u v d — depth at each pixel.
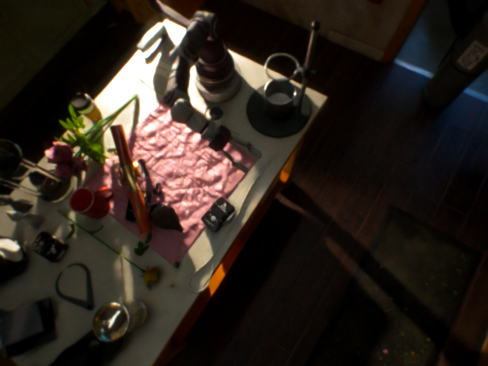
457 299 1.577
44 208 0.964
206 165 0.969
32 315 0.781
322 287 1.648
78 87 2.194
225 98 1.024
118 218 0.934
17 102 2.161
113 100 1.076
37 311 0.788
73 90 2.189
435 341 1.524
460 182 1.774
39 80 2.215
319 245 1.719
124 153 0.870
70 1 2.067
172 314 0.835
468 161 1.811
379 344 1.538
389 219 1.732
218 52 0.878
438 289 1.599
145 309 0.833
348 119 1.957
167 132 1.018
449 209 1.730
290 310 1.623
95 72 2.226
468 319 1.548
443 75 1.737
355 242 1.710
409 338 1.537
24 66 2.029
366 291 1.621
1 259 0.808
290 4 2.104
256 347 1.579
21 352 0.805
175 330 0.824
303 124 0.977
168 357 1.228
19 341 0.752
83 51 2.304
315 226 1.755
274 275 1.686
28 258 0.915
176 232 0.907
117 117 1.052
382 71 2.053
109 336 0.680
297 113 0.991
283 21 2.253
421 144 1.866
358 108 1.977
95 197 0.866
